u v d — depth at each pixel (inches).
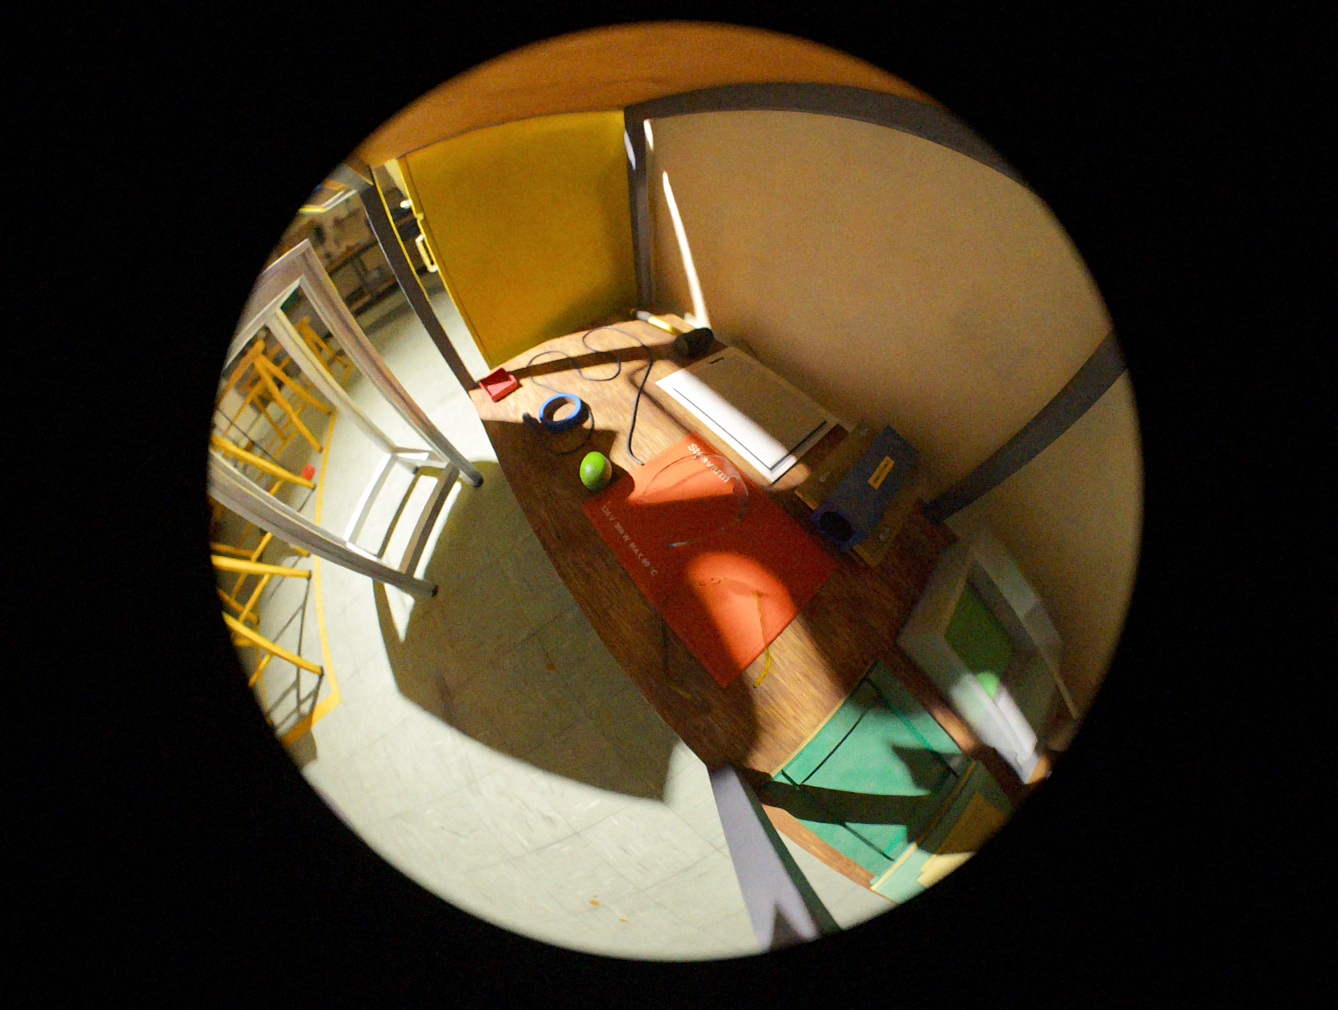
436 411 37.84
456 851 9.65
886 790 9.00
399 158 6.91
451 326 53.91
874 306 15.65
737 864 4.30
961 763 8.28
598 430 22.51
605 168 19.08
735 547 17.71
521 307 26.66
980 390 12.36
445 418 36.86
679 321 31.31
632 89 8.34
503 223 18.25
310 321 40.97
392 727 15.84
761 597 16.13
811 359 23.24
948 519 19.25
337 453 34.44
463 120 6.23
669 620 15.51
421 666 20.04
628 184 20.20
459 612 23.38
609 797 15.95
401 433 35.80
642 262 28.10
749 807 7.01
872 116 4.94
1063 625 9.65
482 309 23.68
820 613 15.58
